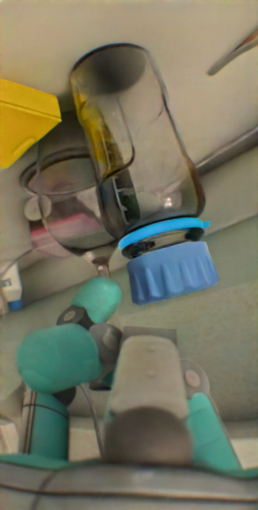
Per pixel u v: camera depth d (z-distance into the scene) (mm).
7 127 233
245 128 391
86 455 375
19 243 638
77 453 388
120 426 58
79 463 57
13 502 51
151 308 623
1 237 571
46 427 111
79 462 58
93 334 110
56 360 93
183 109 320
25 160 340
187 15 190
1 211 457
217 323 532
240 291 504
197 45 226
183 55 236
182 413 65
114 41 206
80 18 176
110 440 56
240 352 504
